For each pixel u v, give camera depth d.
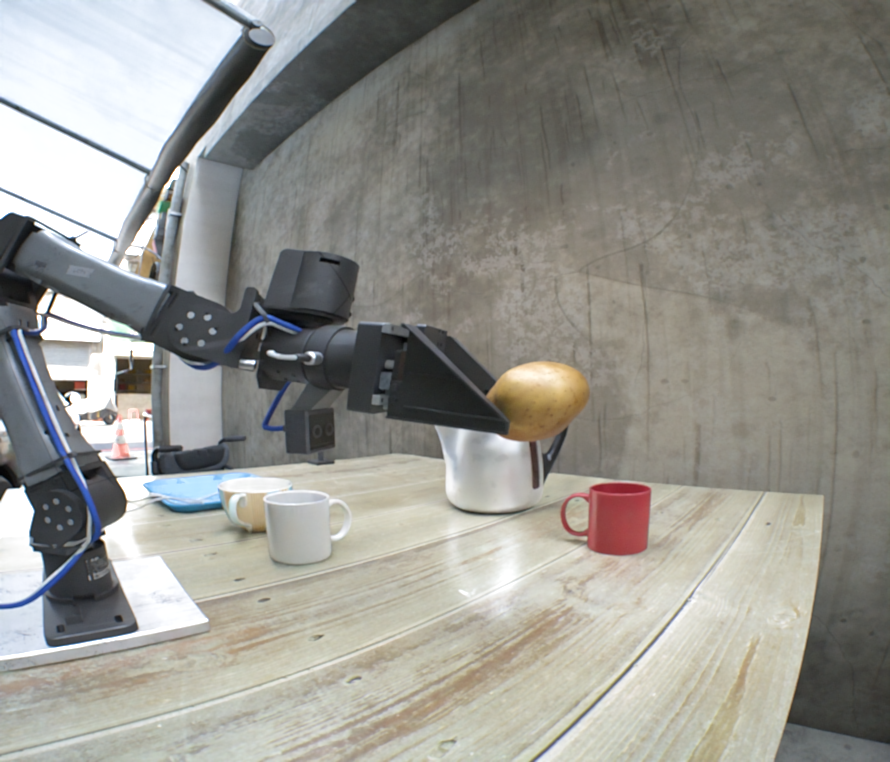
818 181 0.778
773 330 0.875
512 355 1.380
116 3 0.968
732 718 0.190
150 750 0.161
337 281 0.347
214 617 0.340
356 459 1.393
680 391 1.026
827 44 0.694
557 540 0.589
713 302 0.971
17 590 0.296
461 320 1.530
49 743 0.144
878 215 0.697
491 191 1.451
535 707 0.230
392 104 1.882
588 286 1.206
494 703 0.237
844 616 0.698
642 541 0.516
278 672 0.265
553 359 1.280
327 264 0.342
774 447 0.864
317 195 2.302
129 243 2.791
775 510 0.635
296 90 2.164
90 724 0.169
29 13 0.936
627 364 1.125
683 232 1.016
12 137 1.721
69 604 0.281
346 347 0.323
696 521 0.627
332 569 0.484
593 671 0.268
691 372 1.008
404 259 1.751
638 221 1.099
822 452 0.790
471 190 1.515
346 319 0.368
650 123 1.054
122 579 0.368
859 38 0.638
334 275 0.345
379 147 1.925
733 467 0.925
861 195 0.716
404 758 0.182
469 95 1.534
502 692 0.250
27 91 1.380
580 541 0.579
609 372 1.159
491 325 1.440
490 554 0.542
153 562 0.425
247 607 0.368
